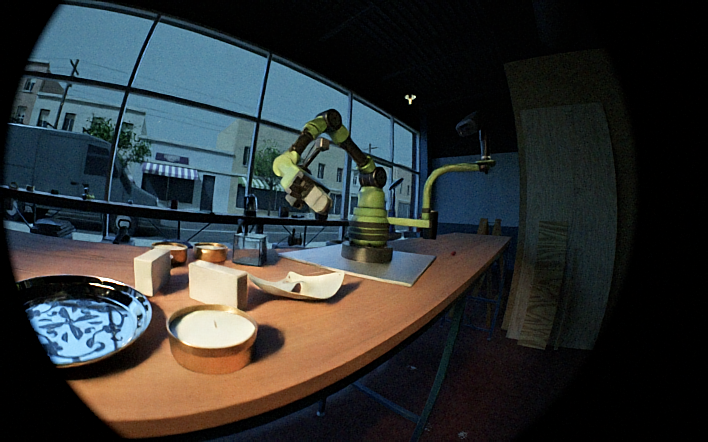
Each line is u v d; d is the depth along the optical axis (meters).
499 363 1.196
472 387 1.016
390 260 0.717
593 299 0.968
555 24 1.150
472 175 4.855
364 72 4.341
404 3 2.564
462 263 0.714
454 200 5.164
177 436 0.095
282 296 0.392
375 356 0.244
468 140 4.989
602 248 1.020
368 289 0.465
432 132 5.810
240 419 0.127
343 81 3.931
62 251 0.302
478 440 0.552
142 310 0.217
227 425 0.125
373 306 0.372
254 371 0.177
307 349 0.230
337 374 0.200
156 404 0.098
